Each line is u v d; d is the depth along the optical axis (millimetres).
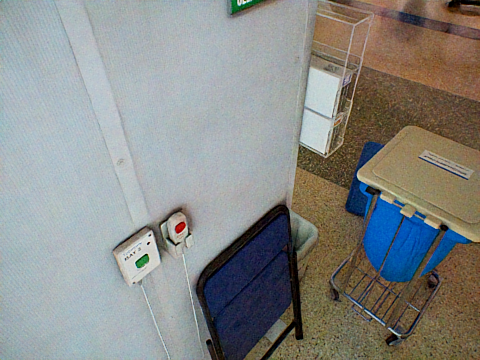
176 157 776
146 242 803
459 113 3282
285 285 1526
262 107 929
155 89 649
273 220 1282
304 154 2912
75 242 684
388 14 4917
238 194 1055
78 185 627
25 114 508
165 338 1143
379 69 3873
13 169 533
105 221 714
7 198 548
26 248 614
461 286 2089
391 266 1731
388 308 1862
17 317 673
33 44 475
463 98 3451
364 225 1540
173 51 640
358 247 1642
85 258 723
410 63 3952
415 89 3579
